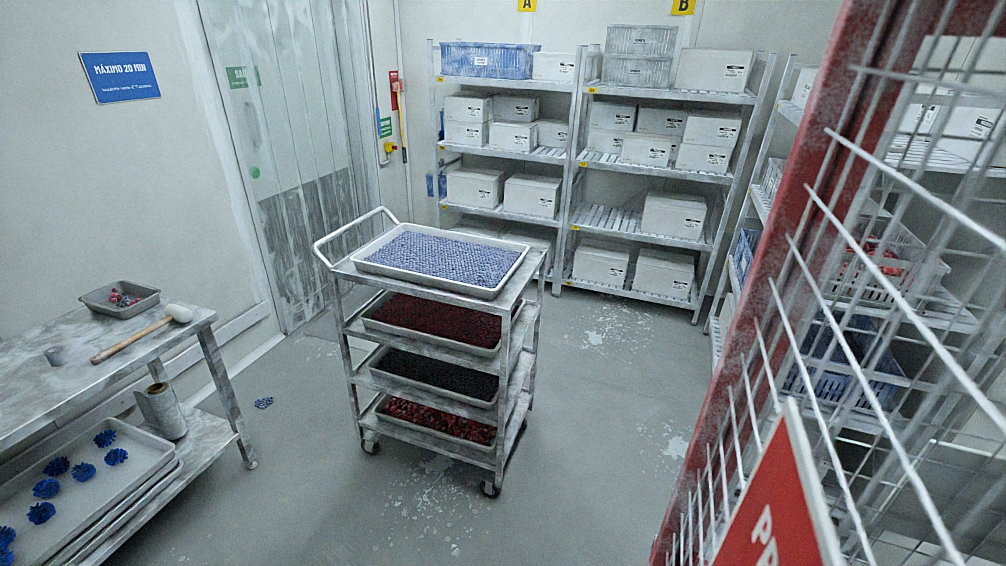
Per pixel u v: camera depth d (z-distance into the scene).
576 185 3.548
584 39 3.132
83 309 1.699
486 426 2.007
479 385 1.872
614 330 3.159
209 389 2.527
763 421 0.403
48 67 1.626
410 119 3.865
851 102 0.358
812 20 2.672
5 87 1.531
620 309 3.402
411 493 2.011
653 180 3.400
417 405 2.100
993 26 0.209
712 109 2.977
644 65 2.656
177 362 2.302
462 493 2.018
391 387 1.889
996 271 1.419
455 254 1.780
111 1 1.765
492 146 3.206
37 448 1.800
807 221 0.431
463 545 1.815
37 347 1.497
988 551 0.543
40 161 1.656
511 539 1.842
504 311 1.459
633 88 2.688
